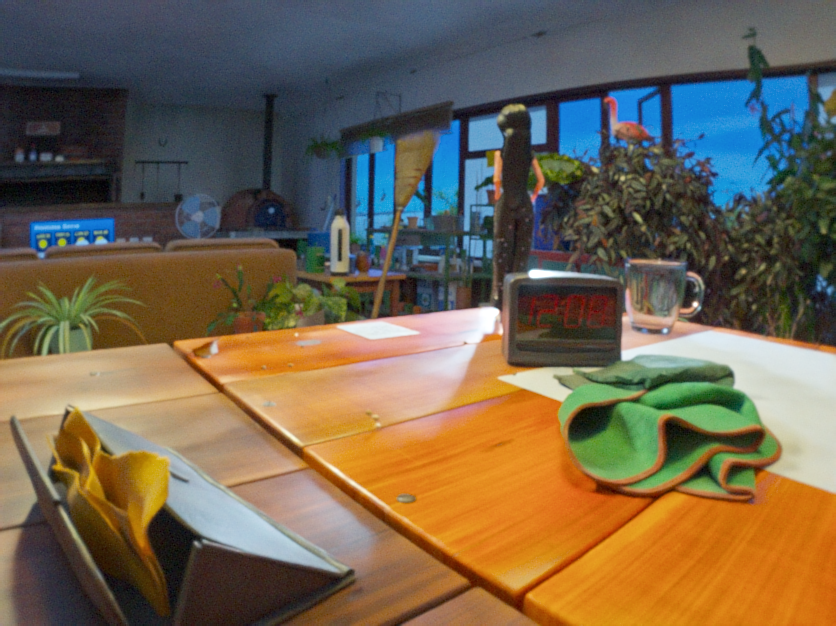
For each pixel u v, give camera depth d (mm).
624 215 1707
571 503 238
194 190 7115
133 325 1609
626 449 283
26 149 4882
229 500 205
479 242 4906
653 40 3183
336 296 2103
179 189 6970
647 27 3199
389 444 309
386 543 210
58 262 1570
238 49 4681
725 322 1879
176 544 189
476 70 4570
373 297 5296
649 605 157
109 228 3670
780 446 276
